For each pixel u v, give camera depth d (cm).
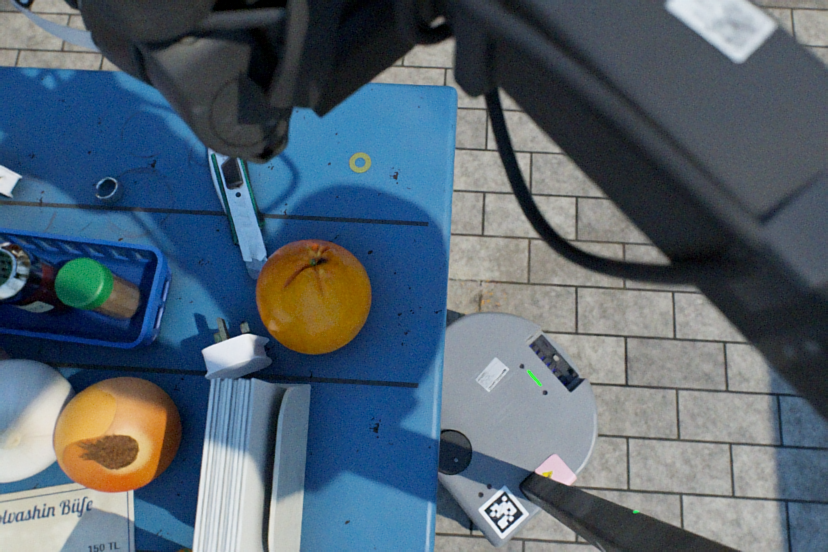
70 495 48.0
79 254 51.8
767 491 117.5
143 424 43.3
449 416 105.6
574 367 112.3
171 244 53.1
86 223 53.6
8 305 51.6
